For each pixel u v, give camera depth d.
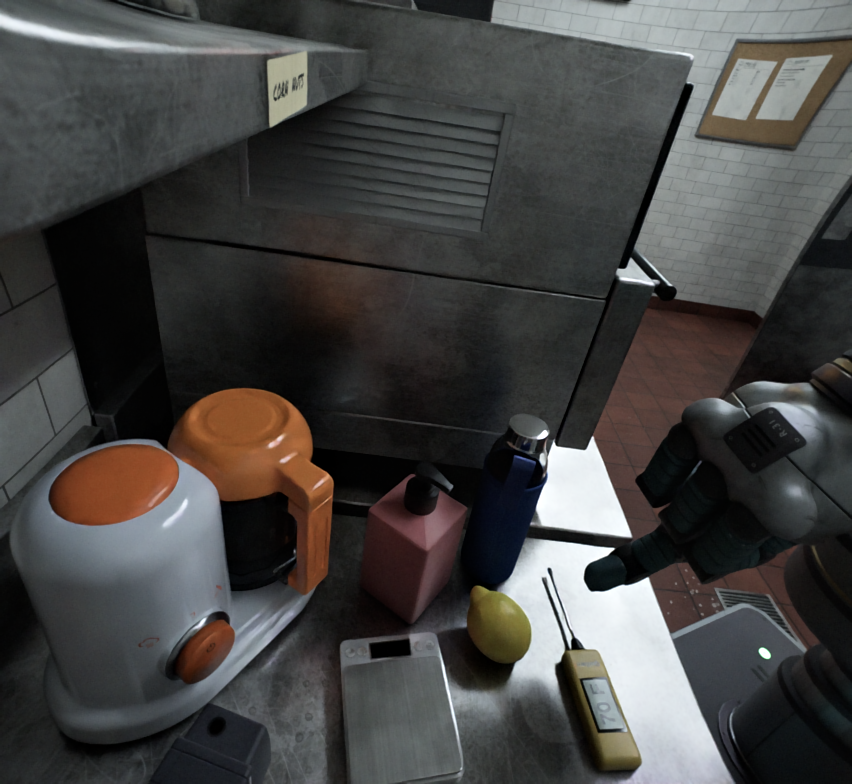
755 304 3.913
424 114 0.485
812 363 2.584
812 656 0.970
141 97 0.115
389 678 0.490
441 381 0.655
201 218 0.550
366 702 0.469
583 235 0.547
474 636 0.526
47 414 0.549
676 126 0.495
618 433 2.493
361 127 0.494
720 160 3.369
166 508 0.368
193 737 0.358
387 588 0.557
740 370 2.576
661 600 1.718
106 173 0.106
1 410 0.486
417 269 0.574
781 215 3.548
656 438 2.503
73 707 0.425
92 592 0.343
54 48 0.091
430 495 0.509
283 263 0.575
